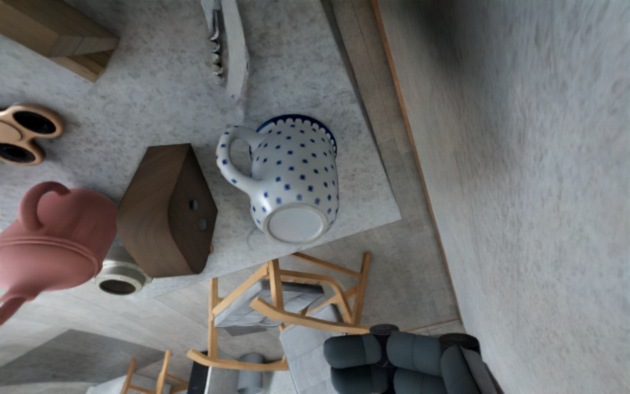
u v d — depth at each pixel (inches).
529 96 11.37
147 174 11.15
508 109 13.44
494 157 17.35
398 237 80.66
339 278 92.19
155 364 125.76
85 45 7.01
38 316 92.56
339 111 12.05
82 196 13.06
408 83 39.37
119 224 9.94
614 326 12.39
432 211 70.97
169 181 10.83
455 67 18.56
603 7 7.66
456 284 80.22
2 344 99.34
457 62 17.88
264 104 11.64
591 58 8.21
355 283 94.74
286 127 11.56
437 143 33.79
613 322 12.30
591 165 9.48
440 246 83.37
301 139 11.08
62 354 110.00
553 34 9.14
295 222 10.29
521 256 18.87
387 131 58.27
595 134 8.88
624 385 14.39
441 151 33.10
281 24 9.85
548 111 10.53
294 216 10.09
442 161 34.70
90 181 13.52
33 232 11.57
